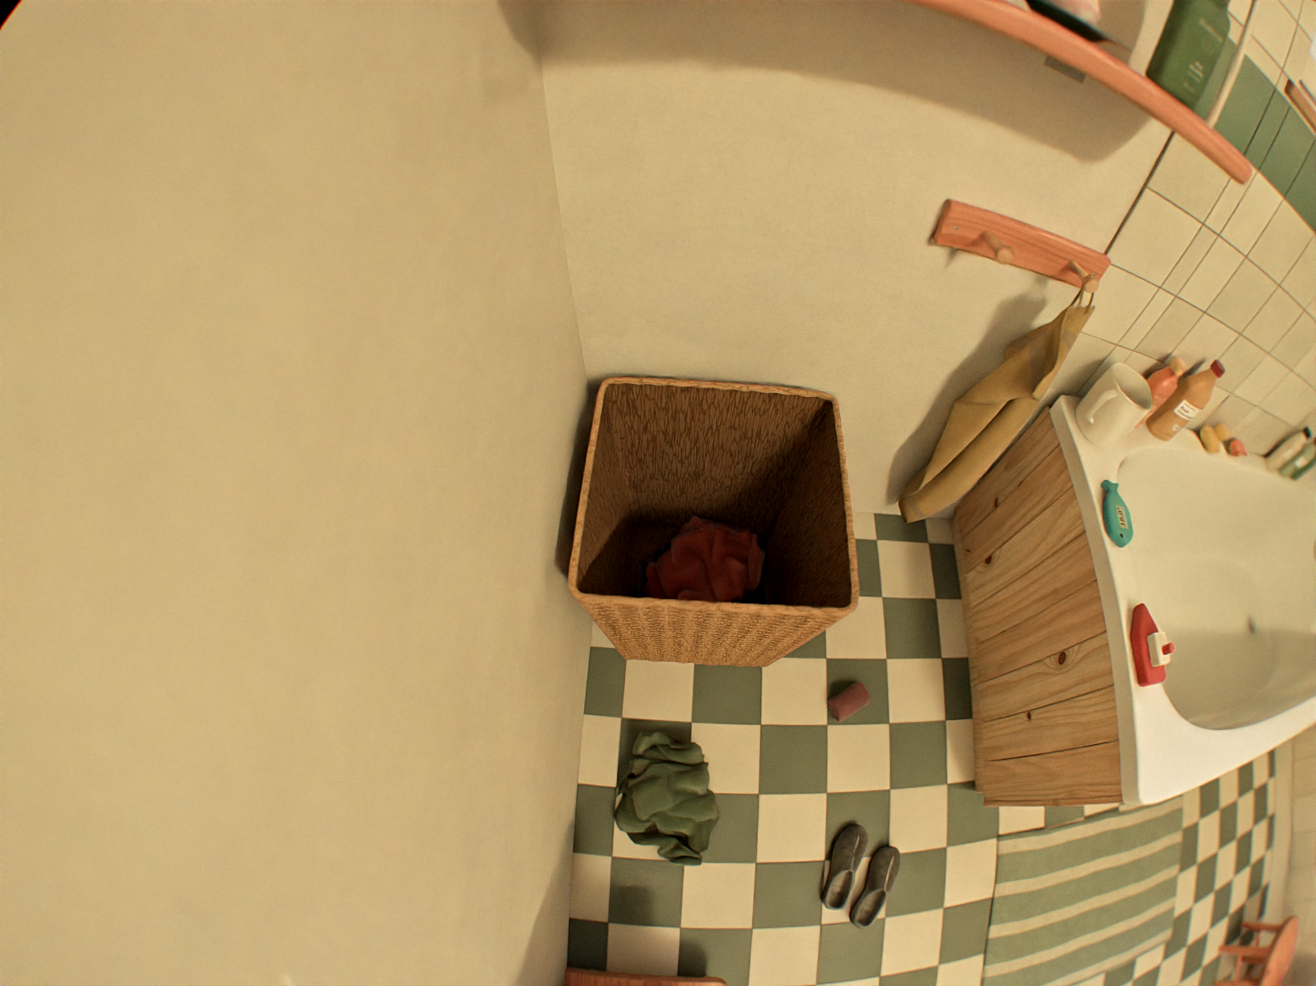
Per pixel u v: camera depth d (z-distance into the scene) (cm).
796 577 100.5
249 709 16.9
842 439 80.6
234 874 13.5
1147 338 64.4
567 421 80.4
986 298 67.6
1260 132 22.0
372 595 28.5
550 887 74.8
